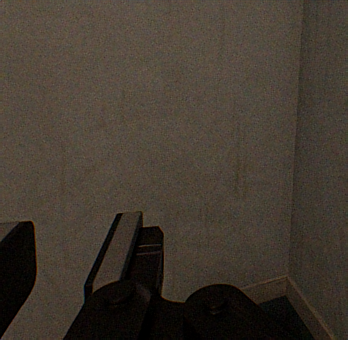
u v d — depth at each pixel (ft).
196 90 1.514
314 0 1.601
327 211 1.534
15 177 1.250
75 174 1.340
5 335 1.310
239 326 0.209
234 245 1.720
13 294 0.295
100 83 1.334
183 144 1.522
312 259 1.661
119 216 0.337
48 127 1.275
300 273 1.774
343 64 1.407
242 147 1.660
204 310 0.220
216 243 1.671
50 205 1.316
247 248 1.758
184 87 1.487
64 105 1.289
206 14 1.485
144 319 0.211
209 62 1.522
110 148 1.385
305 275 1.727
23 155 1.252
